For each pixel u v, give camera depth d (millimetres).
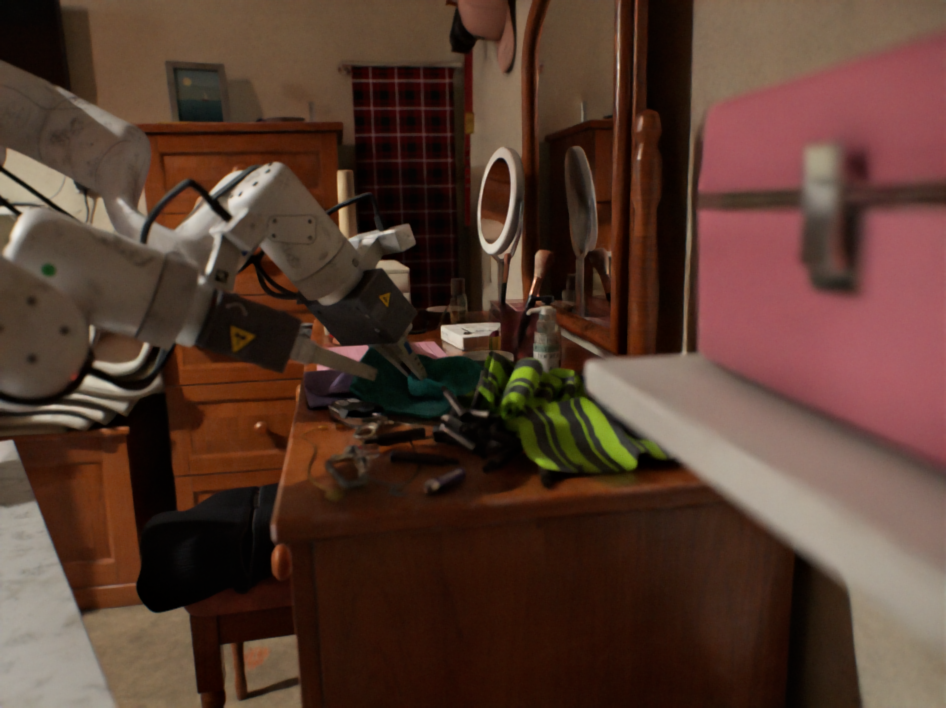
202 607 1124
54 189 2193
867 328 267
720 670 686
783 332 323
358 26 2241
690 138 875
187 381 1917
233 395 1942
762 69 722
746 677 692
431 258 2342
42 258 551
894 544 198
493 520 603
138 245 601
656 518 646
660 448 672
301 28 2217
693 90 862
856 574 210
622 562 649
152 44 2162
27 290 499
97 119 808
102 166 793
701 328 407
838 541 217
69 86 2090
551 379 769
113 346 1955
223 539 1111
